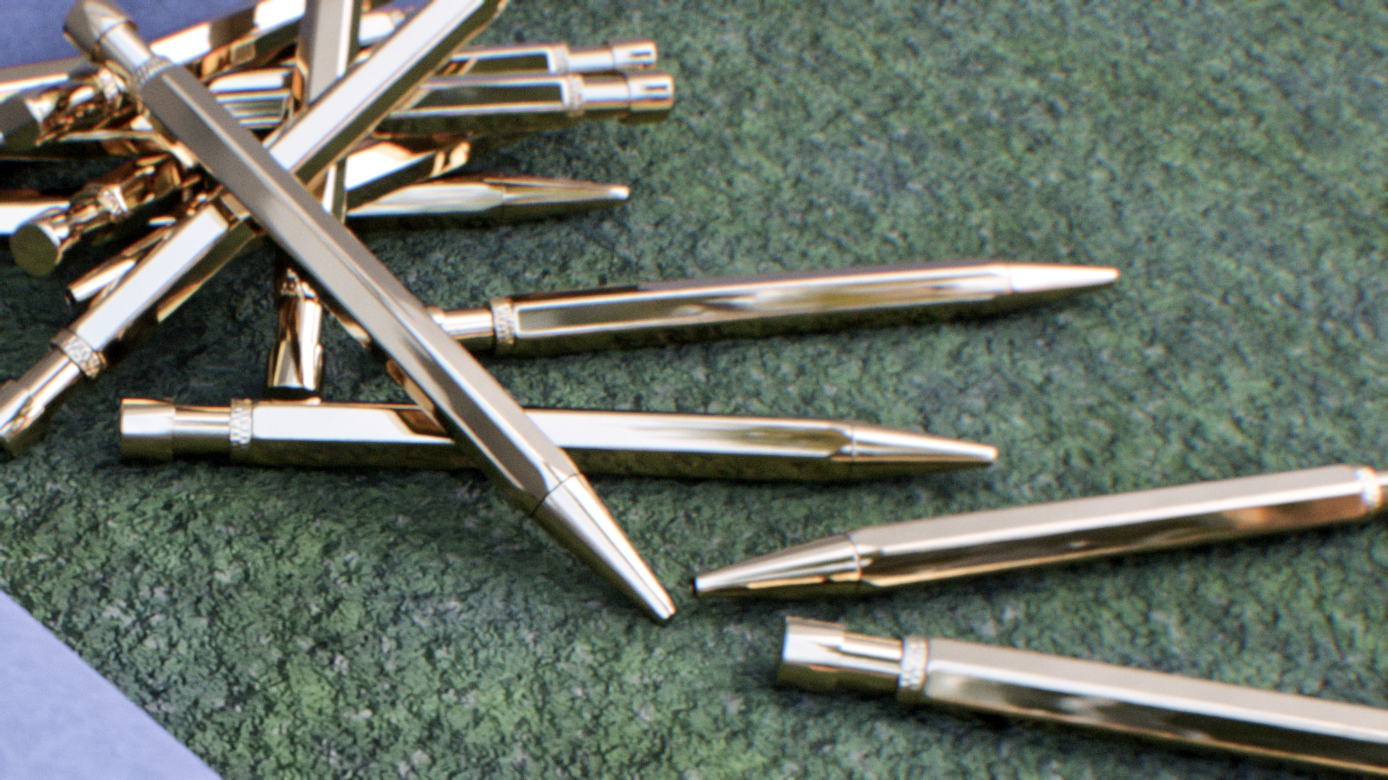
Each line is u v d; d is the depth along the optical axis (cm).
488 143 37.6
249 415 31.9
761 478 32.1
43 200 36.6
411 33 33.3
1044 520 30.3
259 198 31.6
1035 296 35.8
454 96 35.7
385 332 30.9
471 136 37.1
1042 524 30.2
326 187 33.7
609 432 31.8
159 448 32.0
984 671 27.9
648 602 29.8
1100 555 30.5
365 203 36.1
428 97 35.6
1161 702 27.5
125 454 32.1
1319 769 27.5
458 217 37.4
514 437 30.2
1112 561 31.0
